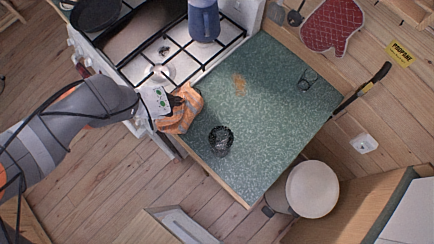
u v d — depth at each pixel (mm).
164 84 922
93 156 1755
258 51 953
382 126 843
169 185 1696
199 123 867
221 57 941
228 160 829
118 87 555
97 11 988
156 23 964
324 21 674
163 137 1104
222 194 1677
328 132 1215
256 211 1641
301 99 892
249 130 859
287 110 879
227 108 882
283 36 918
